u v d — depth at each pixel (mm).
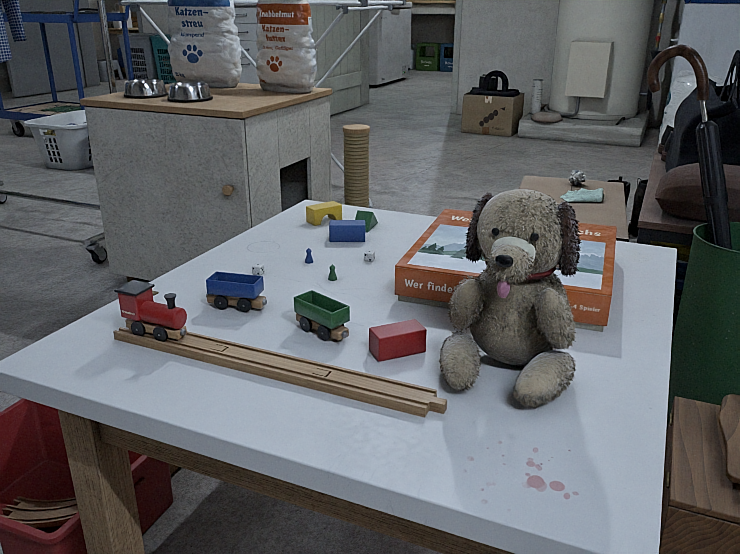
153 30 6583
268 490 770
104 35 2338
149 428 728
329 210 1327
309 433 694
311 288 1038
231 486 1359
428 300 977
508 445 676
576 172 2230
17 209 3114
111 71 2387
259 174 1982
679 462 1195
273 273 1094
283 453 664
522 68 5290
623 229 1815
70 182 3564
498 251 704
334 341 879
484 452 666
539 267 733
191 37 2234
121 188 2129
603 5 4337
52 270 2425
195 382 786
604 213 1948
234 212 1977
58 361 831
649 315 951
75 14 4095
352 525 1259
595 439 685
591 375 801
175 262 2145
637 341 879
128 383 784
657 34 4465
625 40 4406
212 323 927
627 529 570
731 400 1277
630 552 546
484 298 766
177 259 2137
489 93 4737
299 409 735
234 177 1933
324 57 5252
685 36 4046
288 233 1277
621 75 4493
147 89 2071
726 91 1934
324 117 2297
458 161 4018
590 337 890
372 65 7097
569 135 4543
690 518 1105
